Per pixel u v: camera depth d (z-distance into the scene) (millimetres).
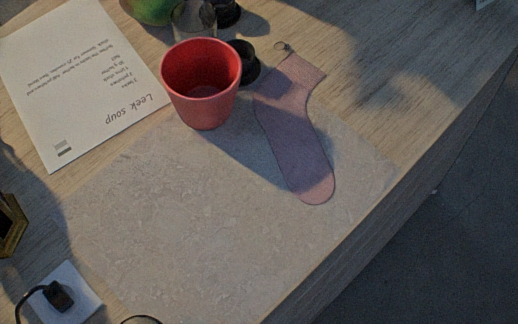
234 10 865
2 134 775
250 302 662
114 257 687
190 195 730
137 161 753
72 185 736
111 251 691
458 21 889
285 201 727
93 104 798
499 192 1783
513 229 1716
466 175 1814
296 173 744
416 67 837
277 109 792
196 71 780
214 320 651
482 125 1913
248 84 809
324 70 831
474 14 899
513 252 1676
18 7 2190
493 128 1907
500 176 1812
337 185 738
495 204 1761
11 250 684
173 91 691
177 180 740
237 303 661
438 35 871
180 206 722
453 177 1810
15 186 734
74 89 811
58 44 855
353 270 1328
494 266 1655
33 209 718
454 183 1799
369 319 1583
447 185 1796
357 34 867
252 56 814
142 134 775
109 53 844
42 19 883
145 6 805
